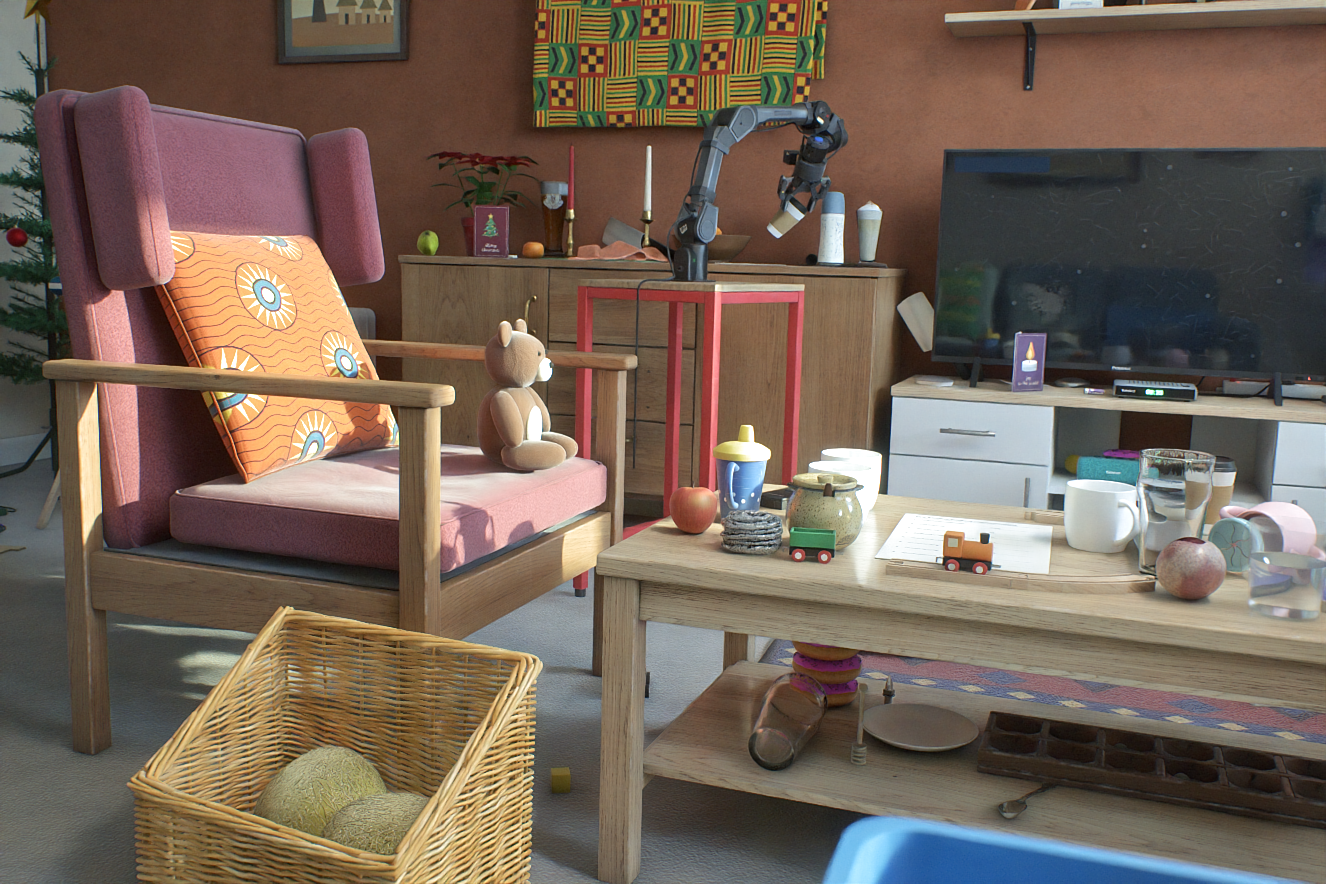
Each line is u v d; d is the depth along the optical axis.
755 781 1.557
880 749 1.671
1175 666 1.319
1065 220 3.120
